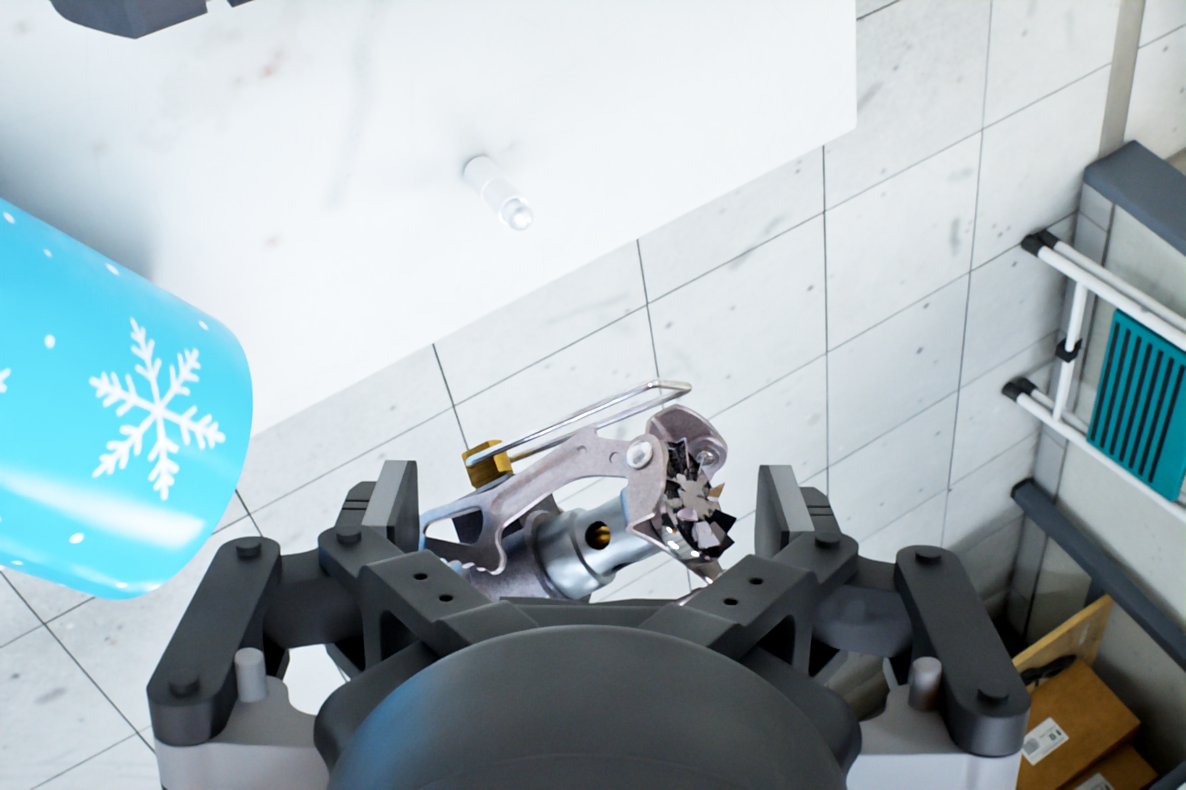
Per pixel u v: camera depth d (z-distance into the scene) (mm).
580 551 287
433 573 226
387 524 258
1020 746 197
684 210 538
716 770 144
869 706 3144
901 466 2469
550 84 463
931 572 238
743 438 2138
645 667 160
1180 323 2029
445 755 148
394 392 1675
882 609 244
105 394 342
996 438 2604
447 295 501
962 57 1829
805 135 546
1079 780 2658
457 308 508
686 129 510
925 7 1727
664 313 1847
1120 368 2162
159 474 359
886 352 2198
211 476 373
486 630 203
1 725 1678
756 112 524
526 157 478
